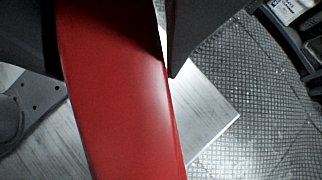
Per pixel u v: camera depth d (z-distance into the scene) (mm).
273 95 1256
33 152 219
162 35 267
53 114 232
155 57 53
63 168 221
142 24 51
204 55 1256
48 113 231
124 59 50
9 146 206
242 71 1263
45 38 56
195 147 242
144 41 51
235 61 1272
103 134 54
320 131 1253
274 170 1157
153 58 53
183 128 245
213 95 258
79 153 226
